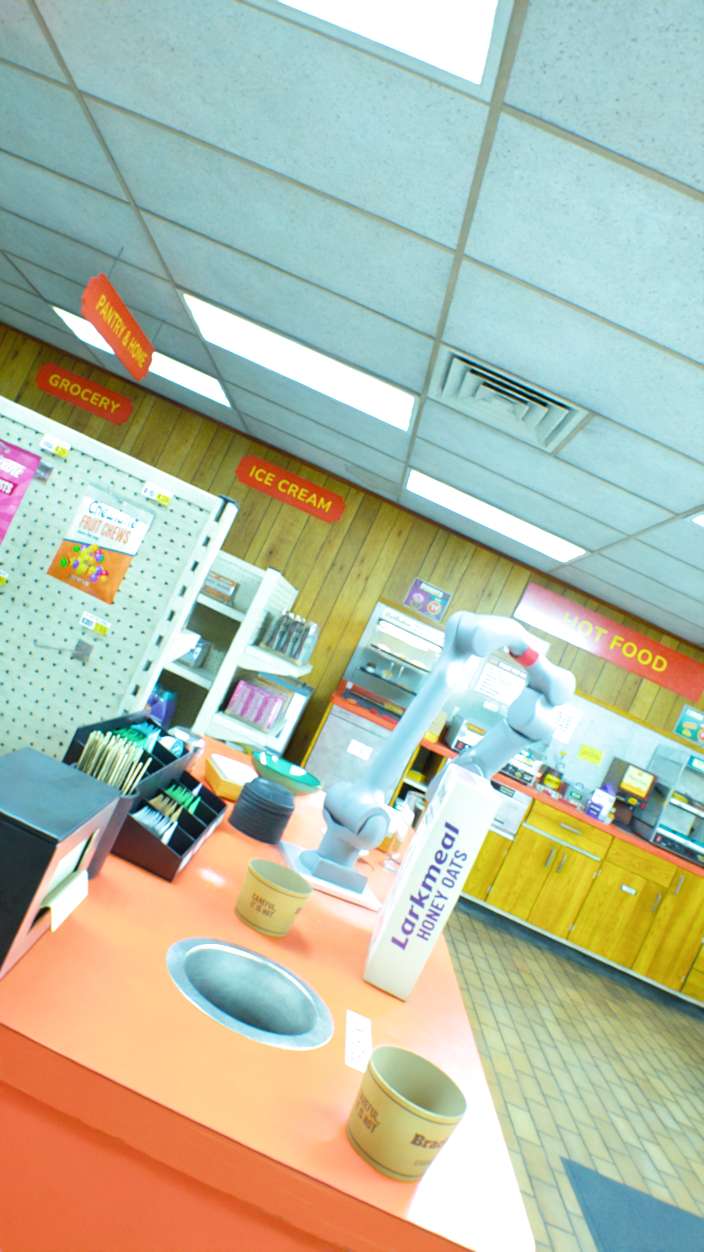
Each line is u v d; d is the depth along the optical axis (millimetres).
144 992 675
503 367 2716
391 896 1029
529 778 5069
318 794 1883
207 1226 557
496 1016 3462
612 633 5707
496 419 3248
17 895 574
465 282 2273
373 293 2620
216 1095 580
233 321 3505
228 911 938
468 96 1539
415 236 2146
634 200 1617
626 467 3078
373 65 1576
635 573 4577
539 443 3253
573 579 5536
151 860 941
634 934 4900
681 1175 2716
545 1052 3301
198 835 1109
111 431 5844
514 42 1356
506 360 2651
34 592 1459
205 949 814
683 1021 4746
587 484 3481
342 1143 591
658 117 1378
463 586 5757
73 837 619
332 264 2548
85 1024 590
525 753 5089
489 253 2067
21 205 3274
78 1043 564
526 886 4923
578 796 5425
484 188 1809
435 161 1794
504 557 5744
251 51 1697
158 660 1437
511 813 4942
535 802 4944
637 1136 2879
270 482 5794
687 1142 3017
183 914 871
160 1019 645
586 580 5374
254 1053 661
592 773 5680
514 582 5753
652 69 1285
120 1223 558
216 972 832
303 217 2332
